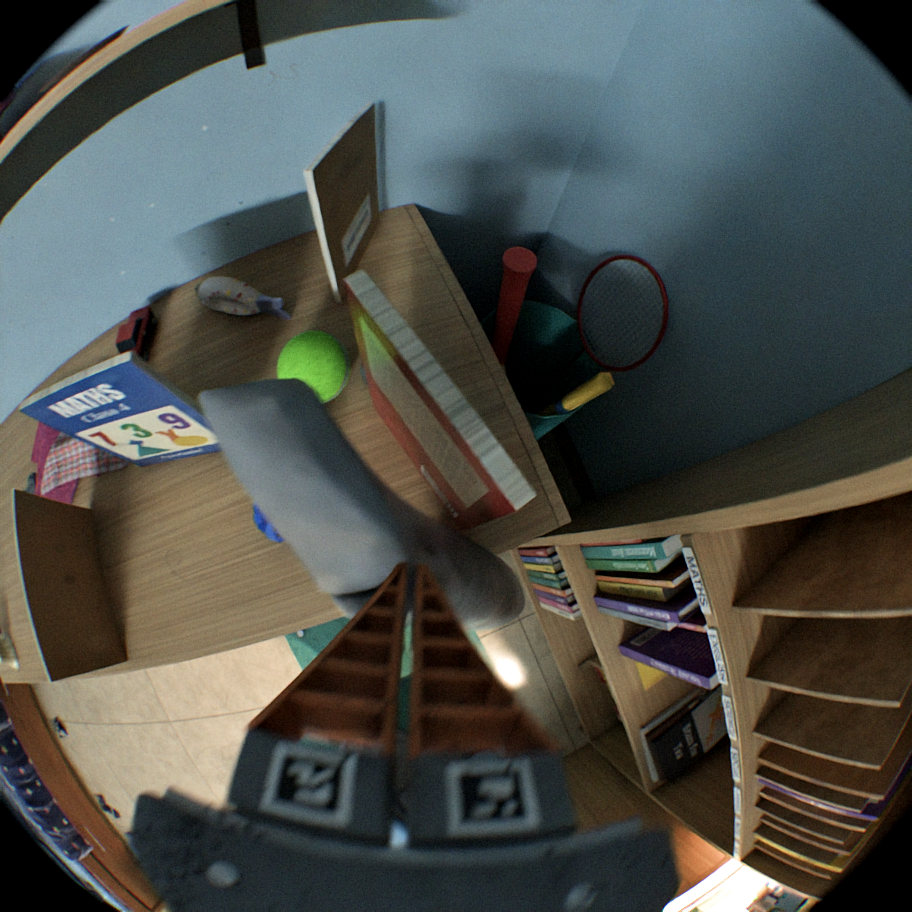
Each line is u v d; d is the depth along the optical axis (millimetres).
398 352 215
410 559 138
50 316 312
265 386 143
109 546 361
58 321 334
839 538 227
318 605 390
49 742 447
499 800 55
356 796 53
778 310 336
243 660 855
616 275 612
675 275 484
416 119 384
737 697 250
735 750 239
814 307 280
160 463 402
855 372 251
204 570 379
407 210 542
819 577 204
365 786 56
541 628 977
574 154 528
